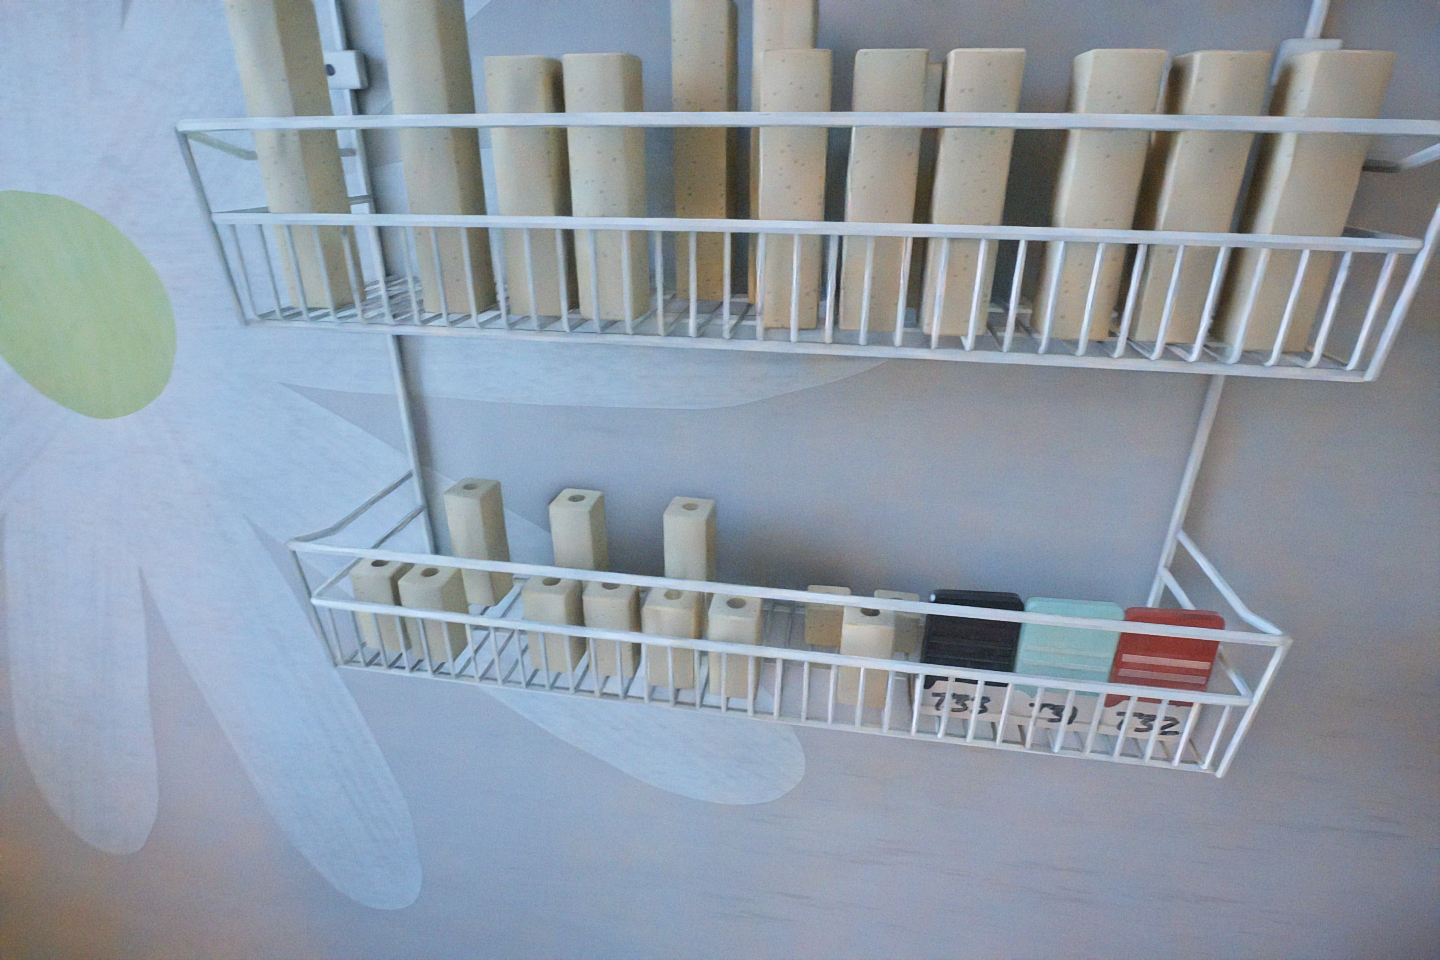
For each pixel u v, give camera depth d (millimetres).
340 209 340
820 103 272
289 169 319
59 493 557
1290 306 259
